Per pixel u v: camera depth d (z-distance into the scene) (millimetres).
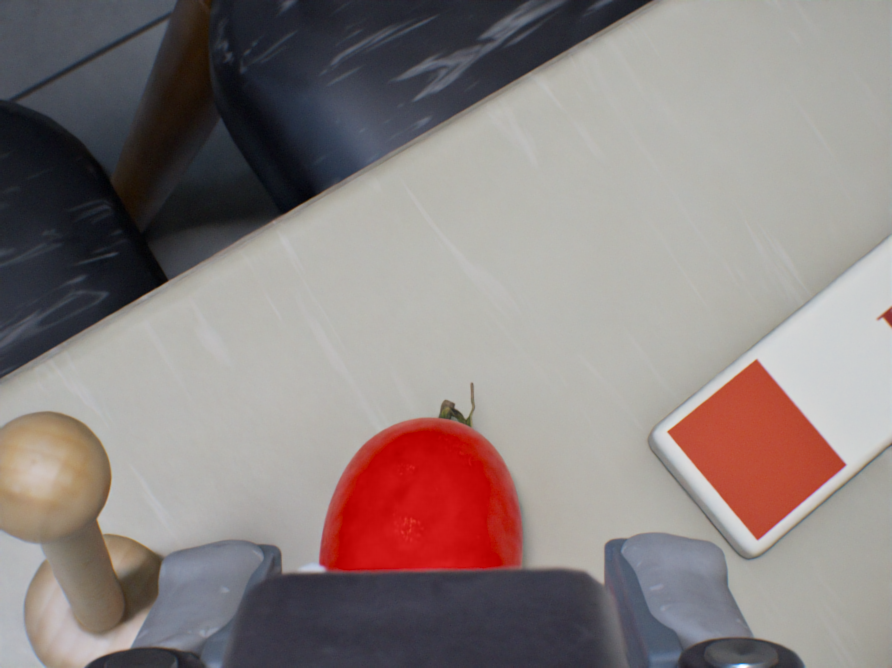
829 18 318
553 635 105
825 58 315
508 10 624
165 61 768
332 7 620
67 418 177
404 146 308
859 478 296
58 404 286
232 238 1072
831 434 290
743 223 306
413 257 299
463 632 105
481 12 623
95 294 588
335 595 111
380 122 611
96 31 1097
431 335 295
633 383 297
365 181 302
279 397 290
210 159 1083
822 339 294
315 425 290
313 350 293
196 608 196
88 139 1079
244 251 296
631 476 293
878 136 313
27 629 253
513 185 304
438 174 303
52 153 605
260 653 103
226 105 643
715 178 308
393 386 293
